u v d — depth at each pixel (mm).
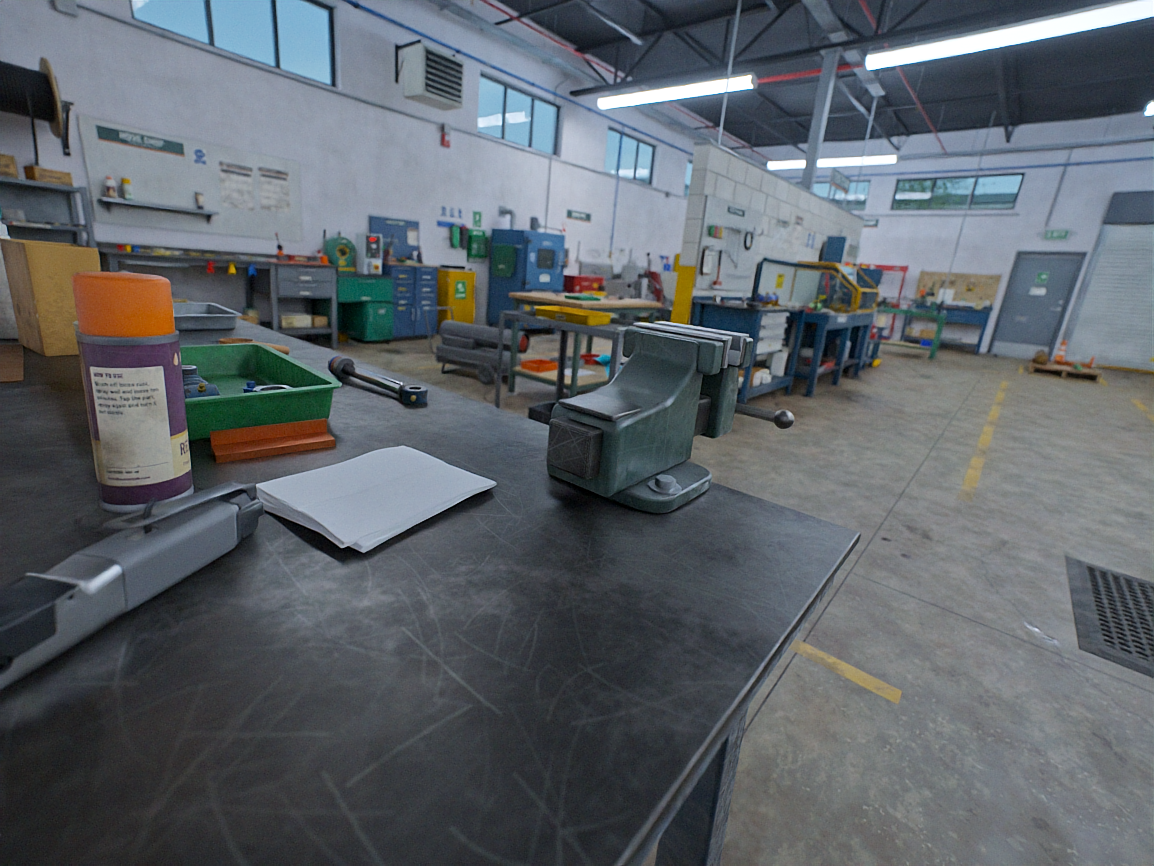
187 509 397
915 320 12302
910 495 3130
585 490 594
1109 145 10132
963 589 2181
